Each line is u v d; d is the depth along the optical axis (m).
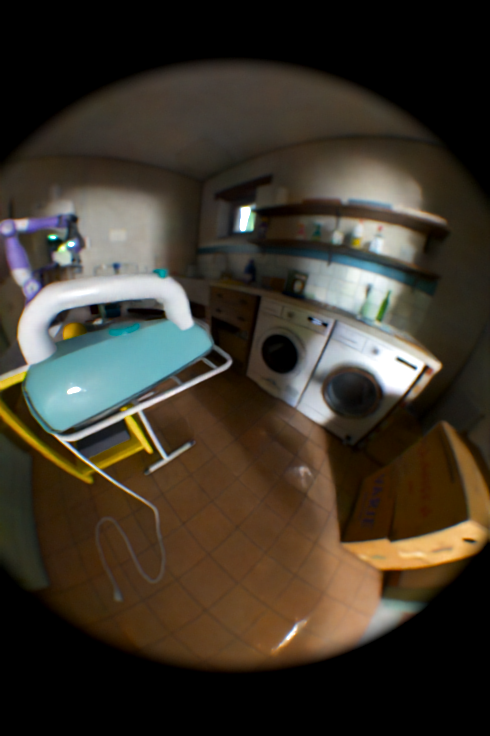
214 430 1.047
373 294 0.945
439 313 0.577
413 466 0.374
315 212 0.926
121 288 0.128
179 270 2.300
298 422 1.166
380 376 0.710
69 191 0.616
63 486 0.467
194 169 1.233
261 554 0.426
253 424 1.125
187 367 0.229
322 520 0.548
